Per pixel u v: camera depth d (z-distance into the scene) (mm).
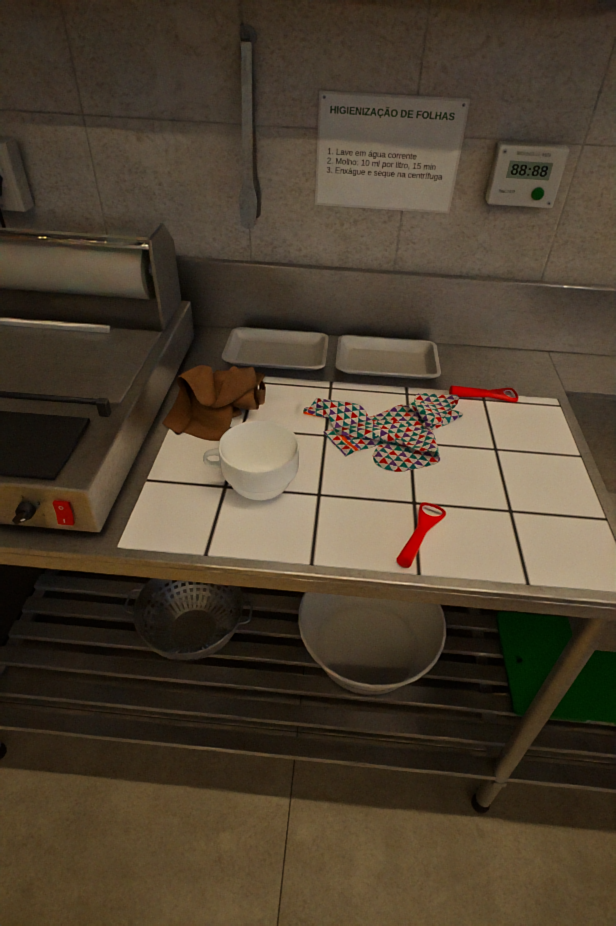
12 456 789
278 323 1269
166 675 1404
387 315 1235
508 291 1177
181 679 1398
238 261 1195
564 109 980
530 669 1434
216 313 1266
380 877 1278
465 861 1306
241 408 1058
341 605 1554
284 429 889
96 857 1287
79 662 1421
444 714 1559
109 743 1471
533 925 1223
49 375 943
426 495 903
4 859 1278
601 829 1364
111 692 1367
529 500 903
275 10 925
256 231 1161
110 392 913
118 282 1032
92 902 1226
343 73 973
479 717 1556
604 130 995
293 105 1010
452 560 807
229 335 1262
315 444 988
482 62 947
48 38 976
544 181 1024
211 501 877
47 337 1033
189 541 816
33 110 1051
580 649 904
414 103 990
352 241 1158
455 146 1027
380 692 1344
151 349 1019
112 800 1374
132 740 1288
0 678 1383
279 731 1509
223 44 961
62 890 1240
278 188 1103
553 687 990
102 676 1605
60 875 1260
